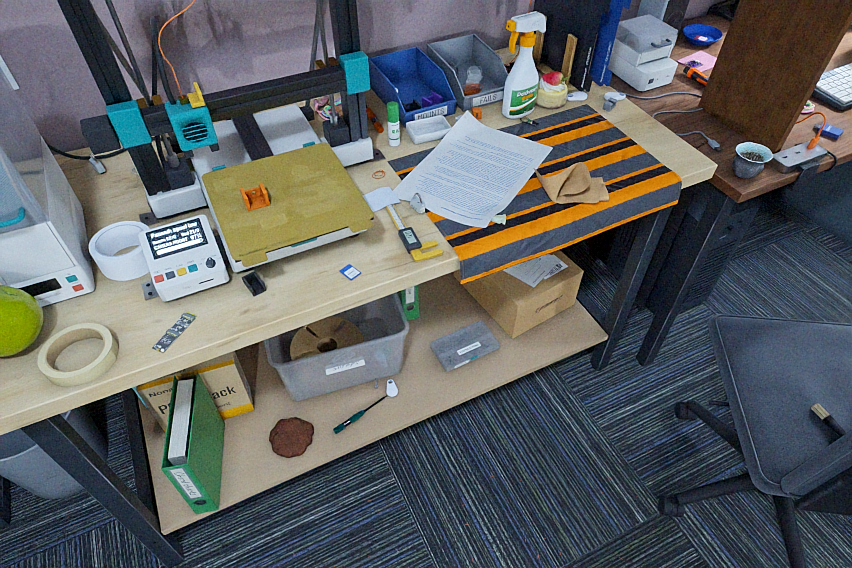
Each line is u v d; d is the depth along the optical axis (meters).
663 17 1.593
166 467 1.179
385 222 1.117
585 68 1.366
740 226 1.599
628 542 1.497
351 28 1.025
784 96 1.282
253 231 0.952
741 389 1.270
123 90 0.930
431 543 1.494
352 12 1.006
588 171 1.103
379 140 1.299
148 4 1.162
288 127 1.222
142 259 1.007
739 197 1.277
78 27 0.848
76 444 1.014
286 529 1.518
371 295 1.019
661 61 1.546
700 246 1.453
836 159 1.344
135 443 1.474
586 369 1.846
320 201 1.003
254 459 1.442
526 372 1.618
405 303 1.670
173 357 0.910
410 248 1.053
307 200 1.004
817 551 1.488
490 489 1.587
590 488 1.590
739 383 1.280
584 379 1.821
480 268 1.087
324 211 0.985
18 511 1.556
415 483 1.598
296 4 1.284
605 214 1.157
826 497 1.009
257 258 0.911
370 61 1.383
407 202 1.157
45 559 1.476
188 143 0.945
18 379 0.883
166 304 0.980
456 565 1.459
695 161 1.244
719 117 1.449
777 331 1.358
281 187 1.028
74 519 1.540
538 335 1.696
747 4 1.294
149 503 1.374
